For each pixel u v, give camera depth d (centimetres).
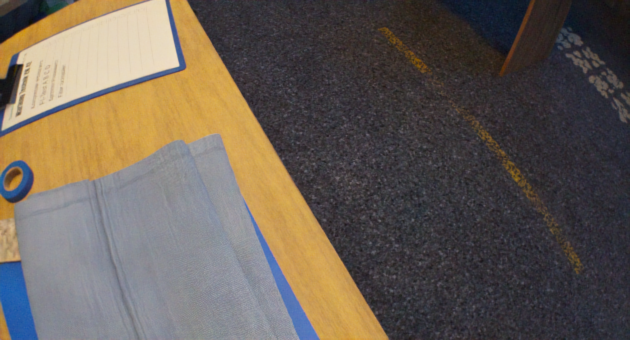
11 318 33.6
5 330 32.9
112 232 39.8
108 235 39.6
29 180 42.5
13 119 48.7
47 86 51.9
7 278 36.2
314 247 40.1
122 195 42.2
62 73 53.3
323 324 36.1
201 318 34.9
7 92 50.7
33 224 38.7
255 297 35.7
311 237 40.7
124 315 35.2
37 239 37.8
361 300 37.3
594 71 187.9
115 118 48.7
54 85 51.9
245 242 39.0
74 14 63.0
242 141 46.8
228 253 37.7
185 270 37.3
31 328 33.4
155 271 37.7
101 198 41.9
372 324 36.0
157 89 51.2
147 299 36.2
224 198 41.6
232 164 45.1
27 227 38.3
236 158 45.5
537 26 152.7
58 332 32.7
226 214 40.7
